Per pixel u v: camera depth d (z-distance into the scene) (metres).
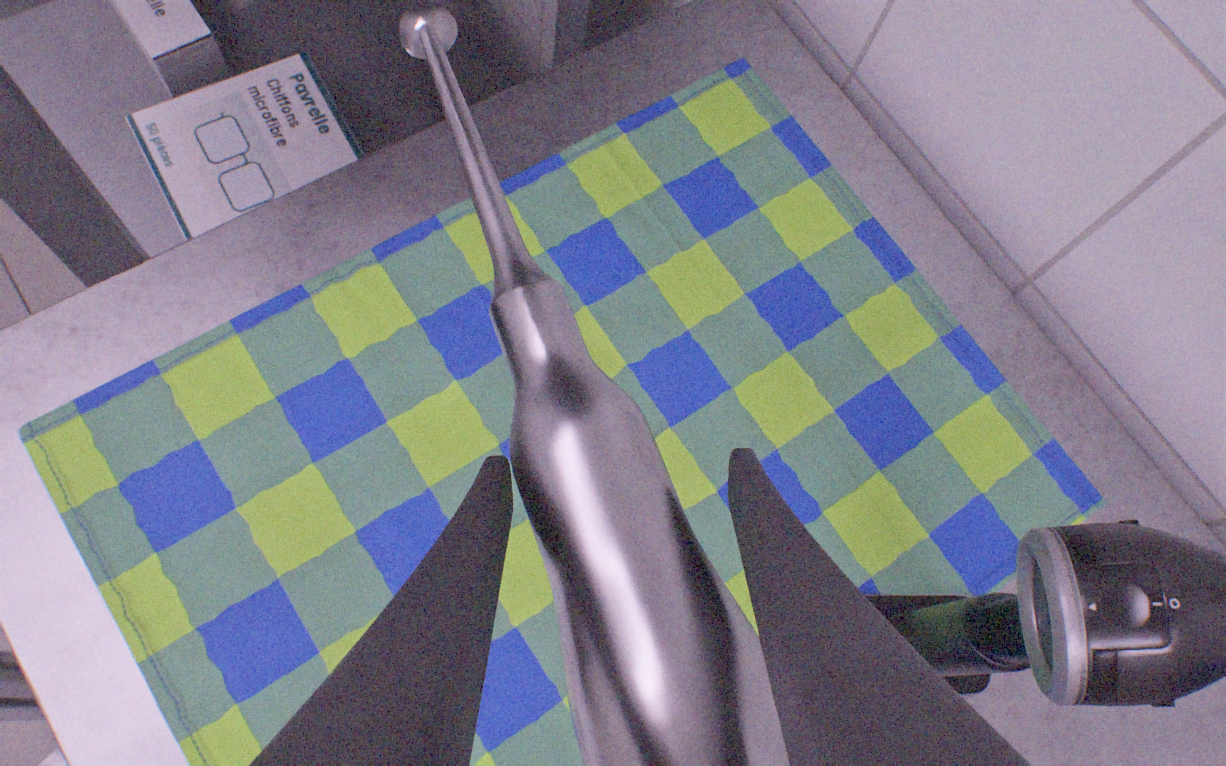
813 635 0.092
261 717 0.367
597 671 0.115
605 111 0.490
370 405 0.417
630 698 0.112
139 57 0.848
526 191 0.466
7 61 0.829
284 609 0.382
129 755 0.357
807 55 0.521
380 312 0.433
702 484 0.425
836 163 0.498
